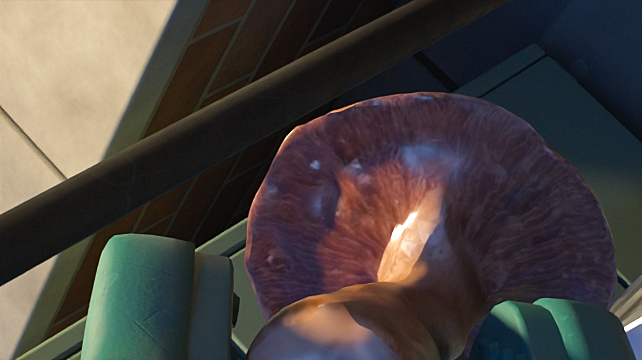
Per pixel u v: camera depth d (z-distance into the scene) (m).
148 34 1.109
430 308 0.129
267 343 0.108
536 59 1.403
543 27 1.445
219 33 1.257
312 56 0.687
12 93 1.250
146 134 1.311
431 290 0.133
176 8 1.084
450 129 0.143
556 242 0.145
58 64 1.194
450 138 0.143
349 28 1.517
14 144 1.278
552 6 1.428
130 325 0.106
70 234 0.567
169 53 1.137
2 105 1.267
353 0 1.458
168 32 1.104
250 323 1.053
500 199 0.143
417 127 0.144
